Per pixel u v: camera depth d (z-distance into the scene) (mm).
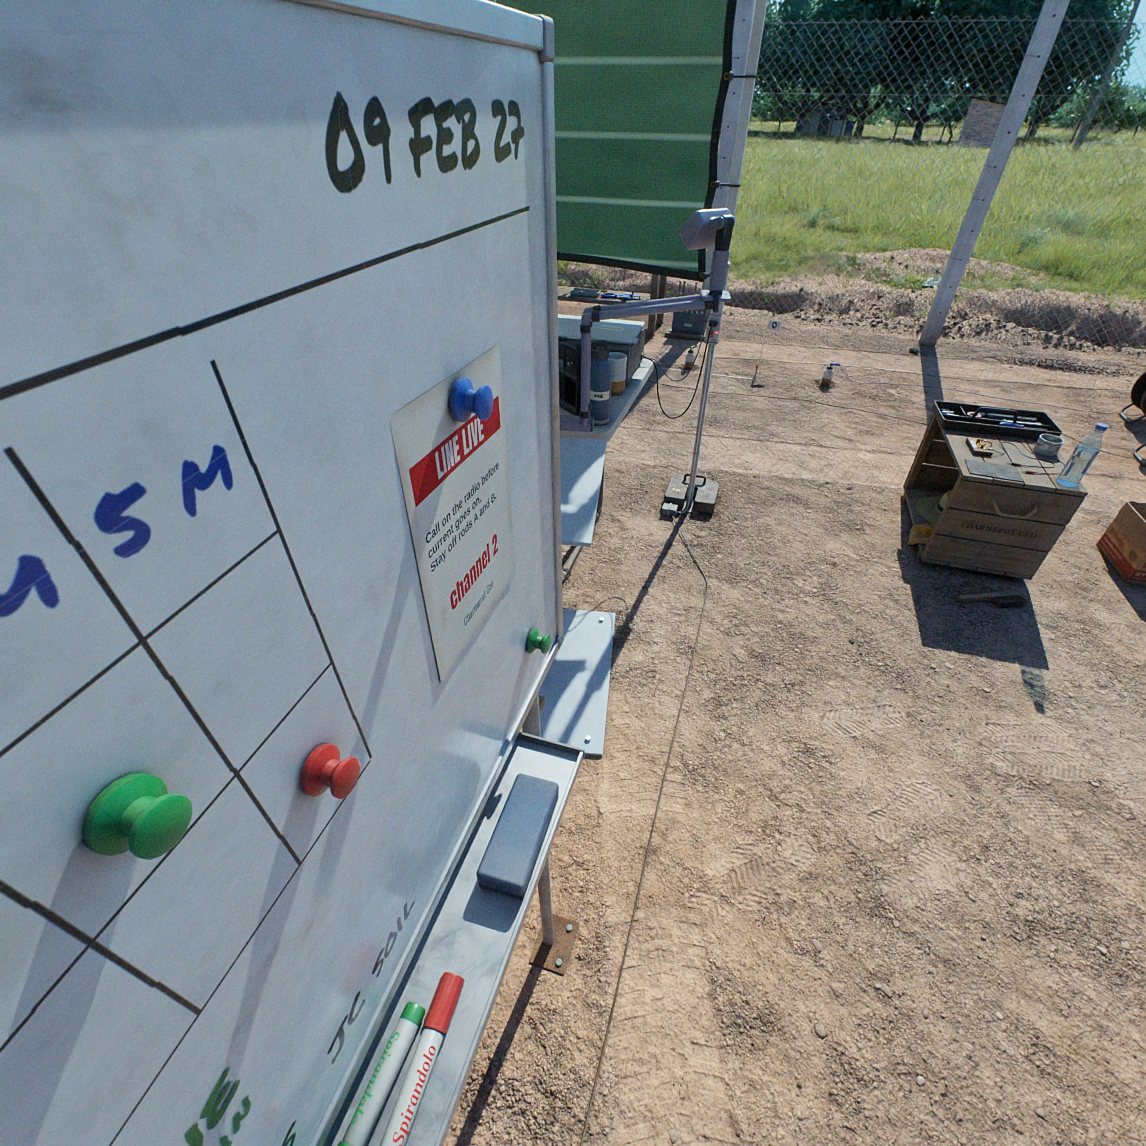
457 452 396
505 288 414
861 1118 1163
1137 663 2114
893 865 1550
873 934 1420
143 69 165
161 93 171
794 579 2475
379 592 340
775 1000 1314
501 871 543
